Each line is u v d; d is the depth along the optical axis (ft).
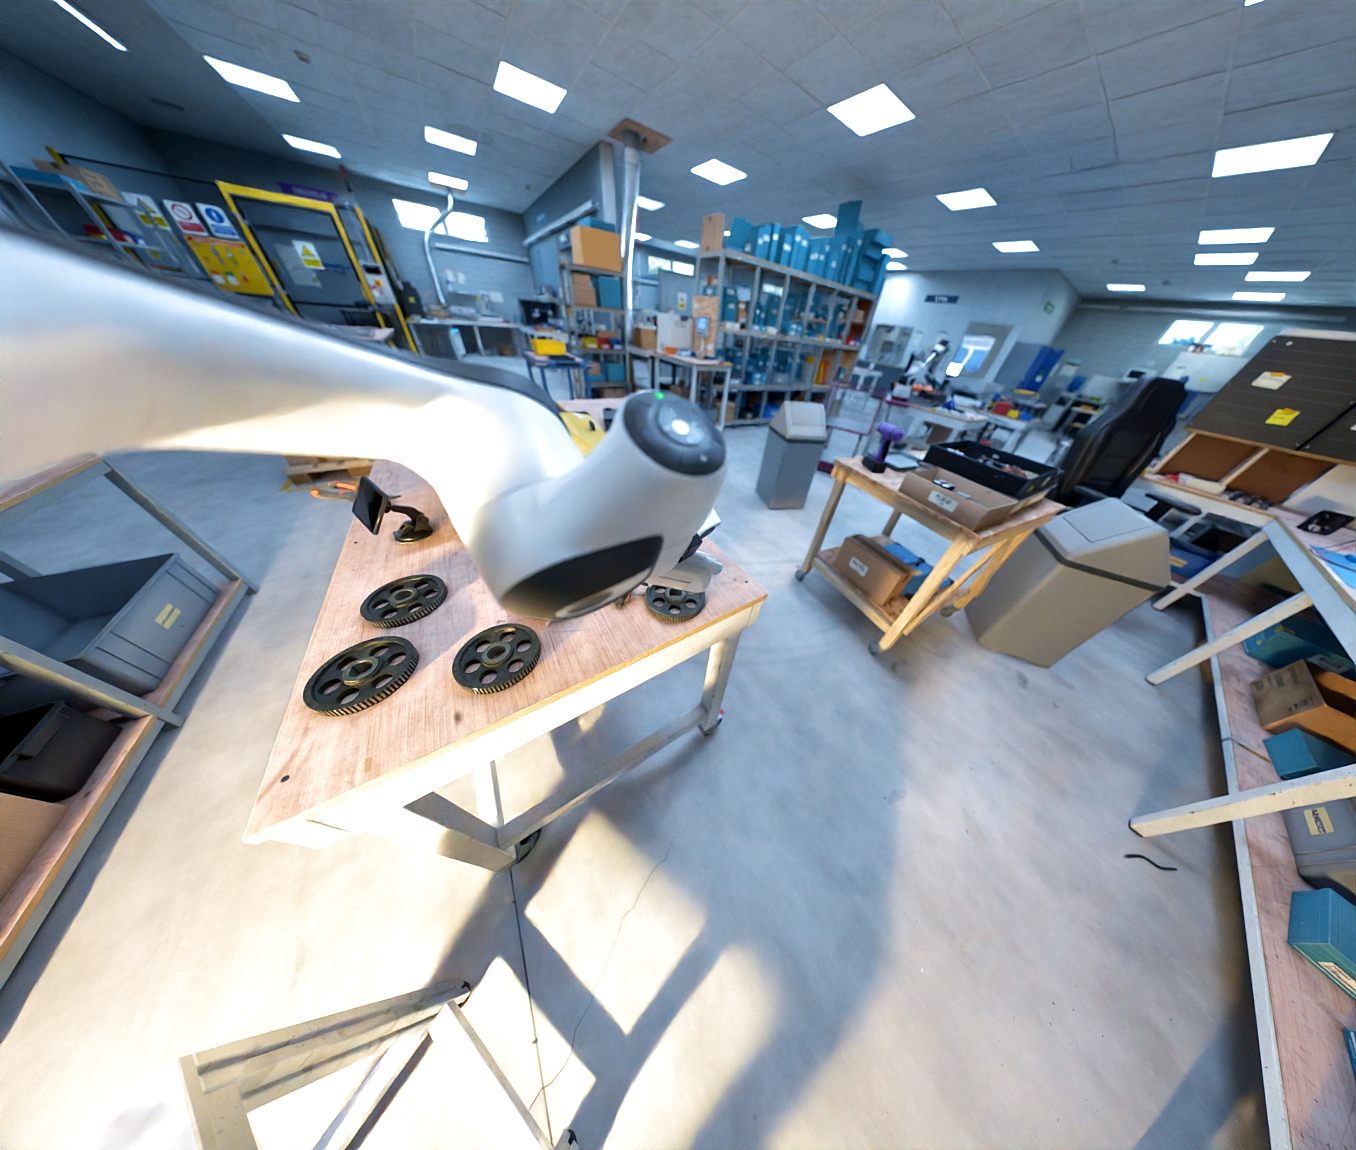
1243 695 4.250
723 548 7.001
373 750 1.136
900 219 15.447
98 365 0.263
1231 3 4.817
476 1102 1.644
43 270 0.233
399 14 7.191
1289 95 6.085
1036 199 11.586
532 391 0.664
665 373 25.560
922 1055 2.144
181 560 3.864
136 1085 1.749
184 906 2.294
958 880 2.936
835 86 7.840
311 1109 1.766
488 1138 1.766
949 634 5.611
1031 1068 2.134
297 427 0.420
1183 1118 2.017
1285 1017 1.982
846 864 2.962
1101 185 10.074
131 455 7.506
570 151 13.019
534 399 0.659
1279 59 5.478
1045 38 5.860
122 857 2.443
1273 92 6.085
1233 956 2.662
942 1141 1.894
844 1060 2.103
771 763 3.629
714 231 10.528
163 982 2.029
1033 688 4.841
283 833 0.989
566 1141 1.708
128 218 12.321
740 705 4.161
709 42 7.053
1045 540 4.665
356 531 2.123
